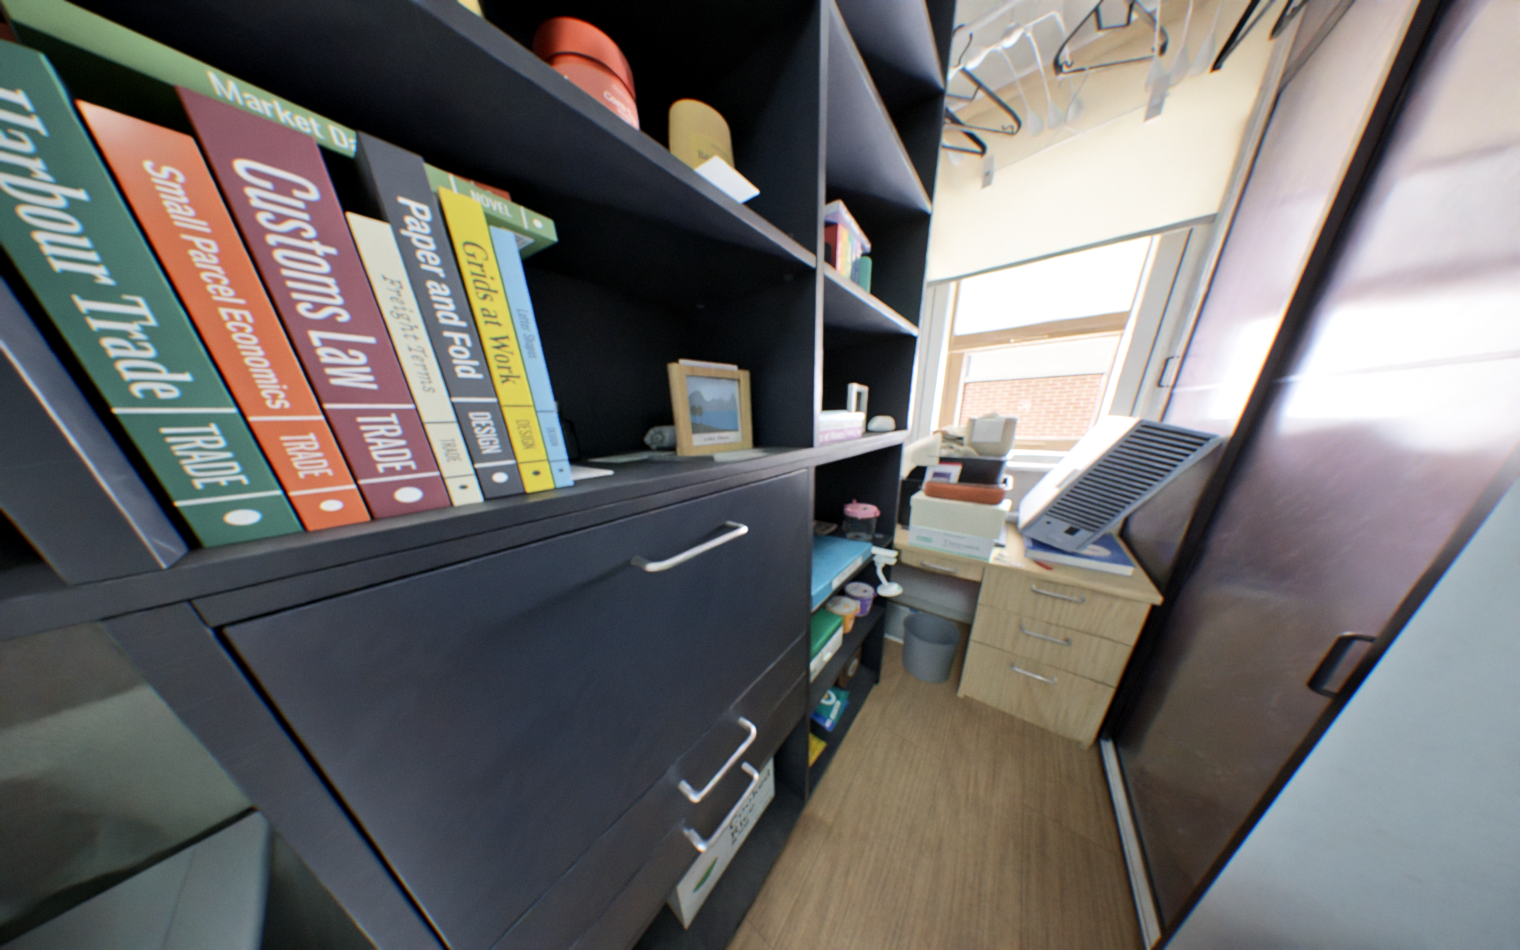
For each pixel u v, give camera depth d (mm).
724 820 447
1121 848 742
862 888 690
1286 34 739
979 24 765
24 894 250
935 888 687
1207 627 632
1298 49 700
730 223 334
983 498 908
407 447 197
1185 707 643
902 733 1020
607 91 255
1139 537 959
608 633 288
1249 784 472
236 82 151
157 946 209
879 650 1156
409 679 191
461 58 177
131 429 135
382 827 193
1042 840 759
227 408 150
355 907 189
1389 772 345
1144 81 821
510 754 242
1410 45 455
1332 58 594
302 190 155
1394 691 329
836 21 386
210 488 150
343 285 169
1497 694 297
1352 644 352
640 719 334
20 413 106
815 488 1129
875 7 549
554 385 462
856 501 1048
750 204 475
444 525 191
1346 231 517
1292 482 513
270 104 159
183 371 141
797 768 771
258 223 148
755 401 569
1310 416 507
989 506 905
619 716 313
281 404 161
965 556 972
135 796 278
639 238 358
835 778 899
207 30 161
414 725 196
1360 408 434
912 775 901
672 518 321
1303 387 533
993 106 976
